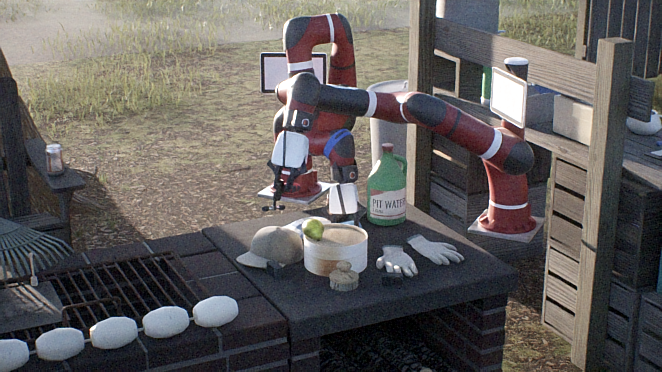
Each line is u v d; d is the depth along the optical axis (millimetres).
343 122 3793
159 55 8731
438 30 4420
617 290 3607
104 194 5509
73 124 6837
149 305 3464
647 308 3477
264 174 5822
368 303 3103
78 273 3323
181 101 7405
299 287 3212
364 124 6803
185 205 5345
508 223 3611
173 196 5477
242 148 6297
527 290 4356
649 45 7836
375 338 3645
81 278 3323
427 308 3202
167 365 2877
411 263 3345
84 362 2765
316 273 3305
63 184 4002
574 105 3795
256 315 3036
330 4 11339
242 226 3705
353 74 3694
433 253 3423
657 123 3888
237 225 3714
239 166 5961
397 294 3163
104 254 3471
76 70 8071
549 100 4062
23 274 3325
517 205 3597
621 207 3523
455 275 3296
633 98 3380
